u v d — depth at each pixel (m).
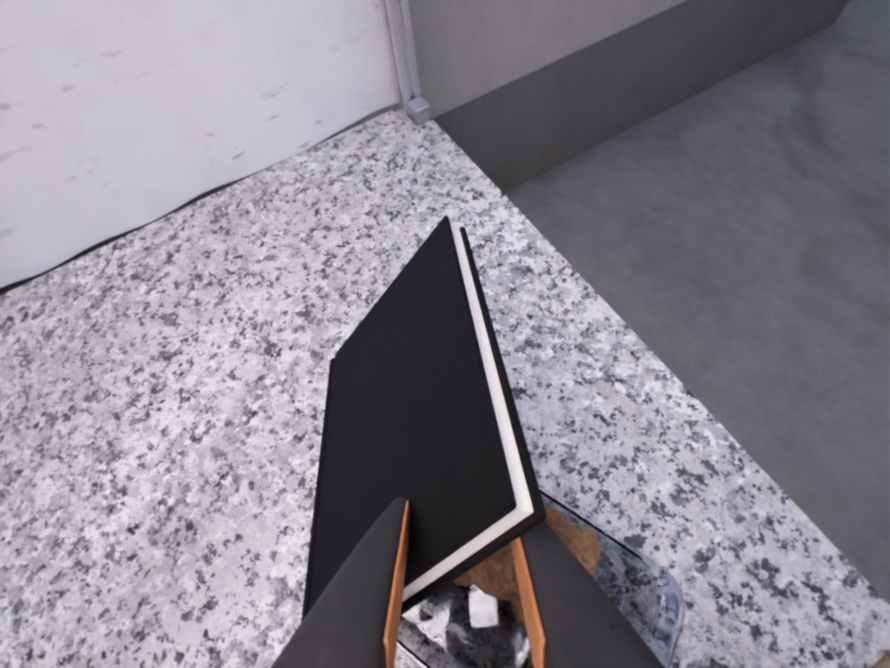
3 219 0.615
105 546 0.509
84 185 0.638
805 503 1.248
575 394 0.546
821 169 1.758
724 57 1.899
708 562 0.458
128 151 0.634
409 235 0.671
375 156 0.750
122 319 0.644
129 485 0.538
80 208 0.660
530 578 0.149
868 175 1.728
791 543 0.459
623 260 1.642
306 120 0.733
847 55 2.034
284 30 0.624
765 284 1.556
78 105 0.565
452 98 1.364
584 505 0.490
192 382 0.591
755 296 1.538
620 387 0.545
